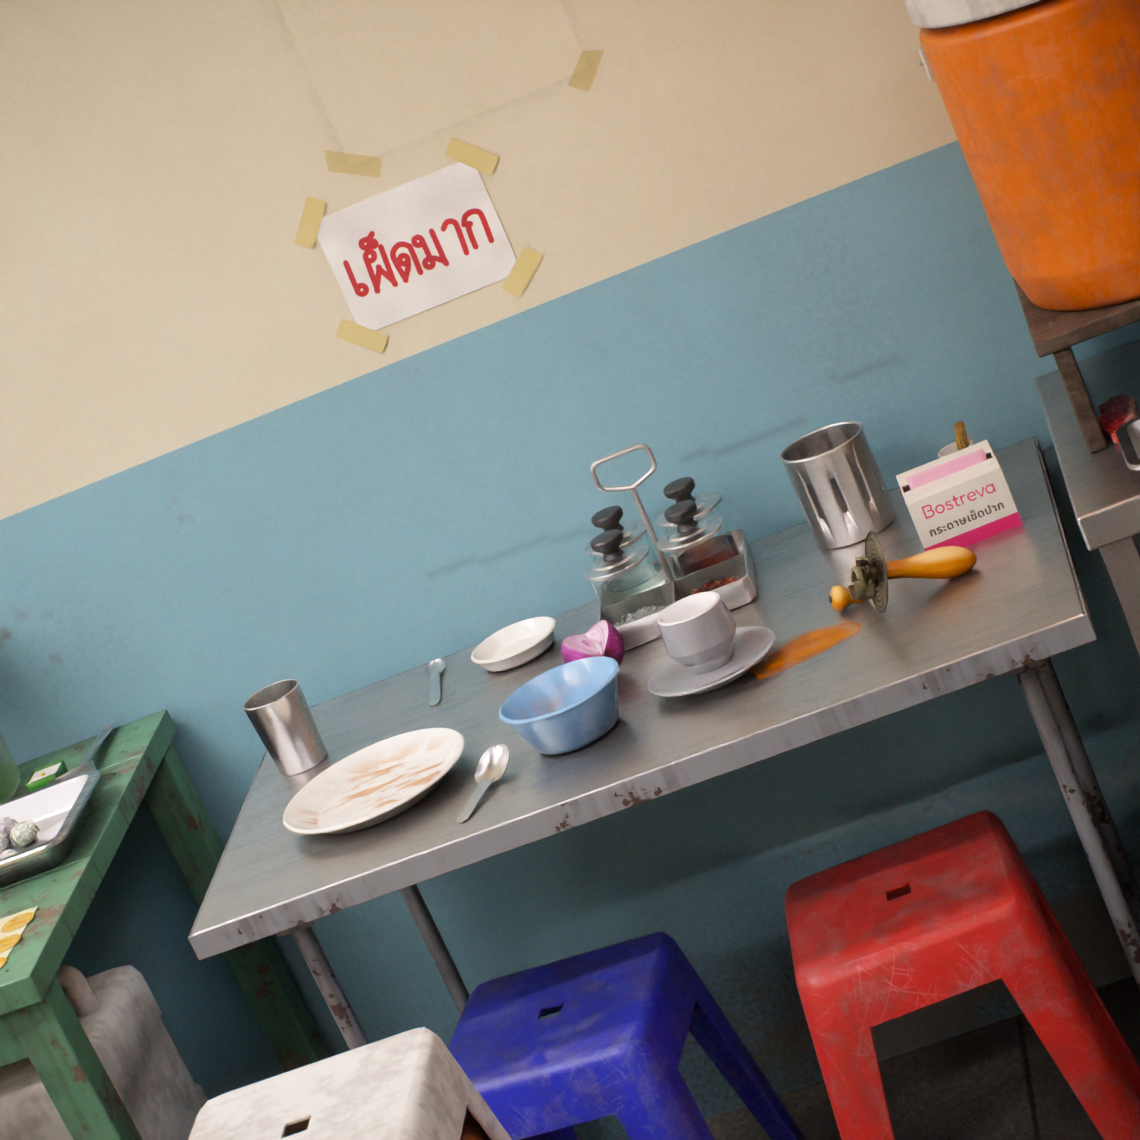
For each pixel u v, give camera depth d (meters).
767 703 2.958
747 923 3.673
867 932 3.032
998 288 3.359
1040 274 3.046
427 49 3.305
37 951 2.988
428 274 3.398
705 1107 3.772
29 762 3.632
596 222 3.364
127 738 3.553
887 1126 3.017
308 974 3.741
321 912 3.000
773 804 3.612
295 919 3.005
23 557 3.561
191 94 3.342
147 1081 3.328
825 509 3.285
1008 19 2.912
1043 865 3.617
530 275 3.390
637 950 3.223
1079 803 3.019
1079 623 2.832
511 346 3.424
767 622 3.178
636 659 3.242
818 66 3.282
